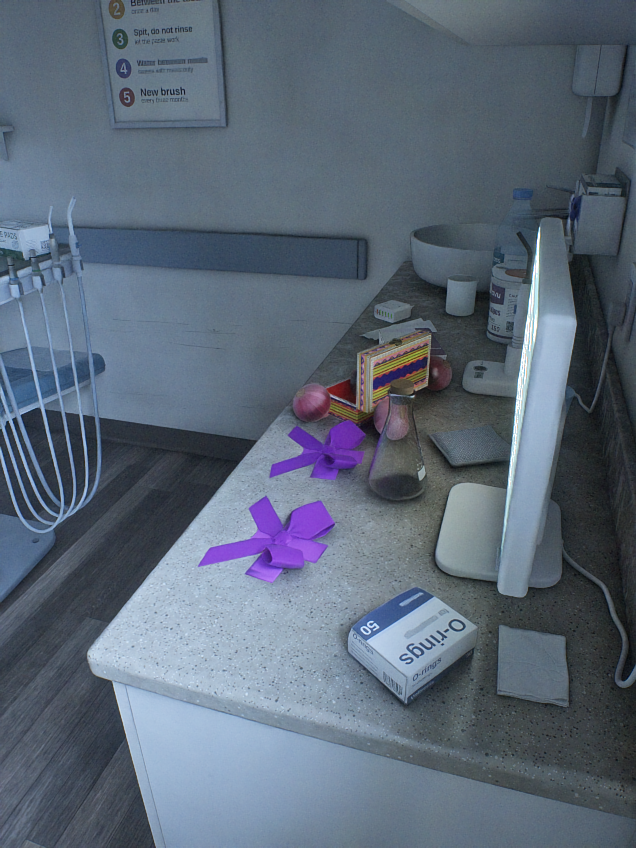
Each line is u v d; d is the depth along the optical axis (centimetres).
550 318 47.1
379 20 187.7
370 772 61.8
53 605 200.2
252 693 61.4
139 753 74.0
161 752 72.0
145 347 268.2
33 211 255.1
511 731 57.0
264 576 76.3
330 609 71.3
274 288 238.0
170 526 236.7
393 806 63.2
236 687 62.0
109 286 260.1
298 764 64.8
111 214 244.9
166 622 69.8
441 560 76.4
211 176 225.9
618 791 51.9
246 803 71.5
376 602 72.1
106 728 160.4
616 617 68.2
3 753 153.8
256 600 72.7
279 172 217.9
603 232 123.6
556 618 69.3
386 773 61.1
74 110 230.2
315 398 107.8
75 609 198.6
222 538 83.0
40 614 196.7
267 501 90.2
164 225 240.2
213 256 236.8
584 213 123.2
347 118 203.2
